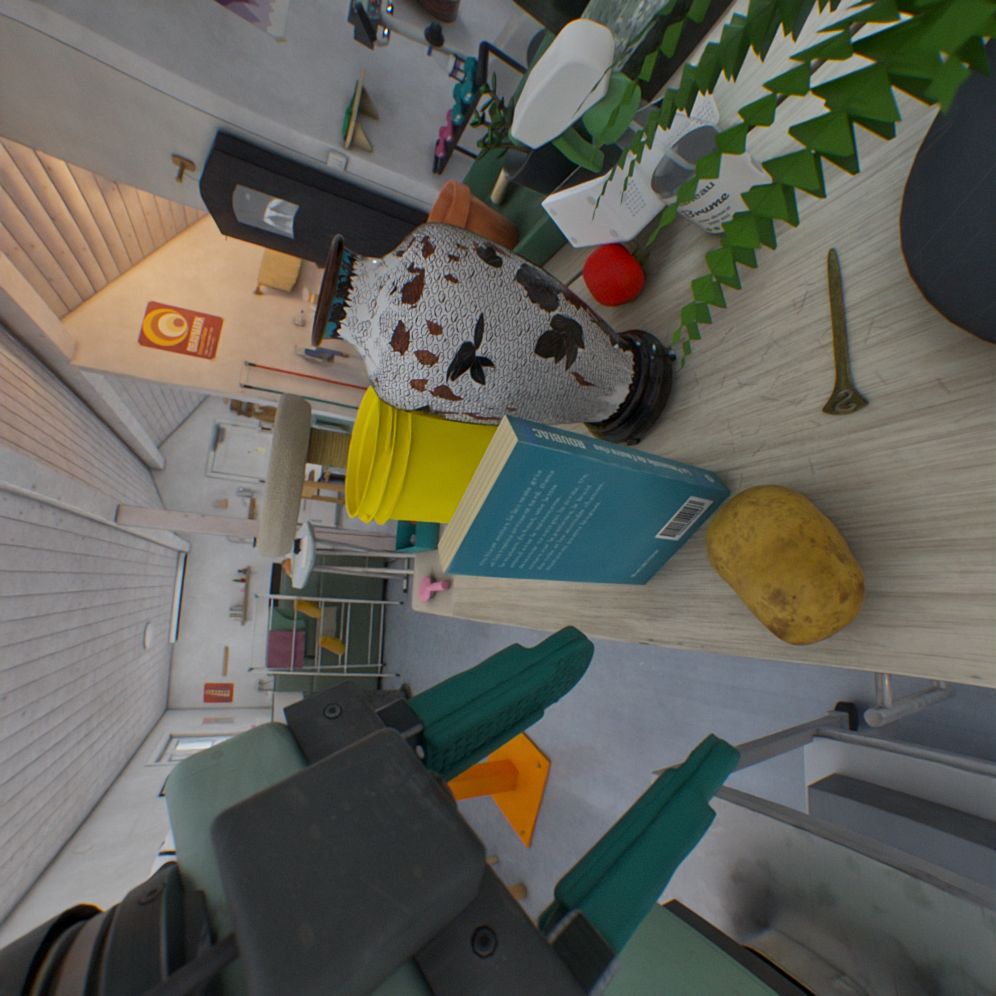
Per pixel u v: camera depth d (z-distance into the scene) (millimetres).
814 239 277
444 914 65
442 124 2088
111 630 3257
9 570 1829
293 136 1721
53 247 2532
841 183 264
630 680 1434
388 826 67
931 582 207
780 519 229
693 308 131
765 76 320
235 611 6300
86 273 2870
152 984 56
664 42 127
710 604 327
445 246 259
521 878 1784
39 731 2234
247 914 54
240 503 6654
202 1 1577
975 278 187
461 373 284
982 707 686
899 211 234
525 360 294
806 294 280
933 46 50
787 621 214
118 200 2688
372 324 280
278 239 2167
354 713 108
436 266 255
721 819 468
